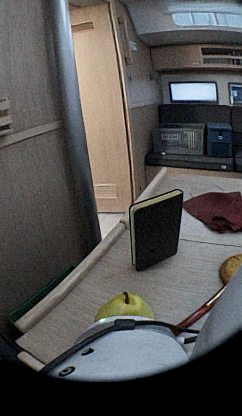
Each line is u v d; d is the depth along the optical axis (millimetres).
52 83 862
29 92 762
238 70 1606
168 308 232
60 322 231
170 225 314
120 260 362
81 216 1059
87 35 1333
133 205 298
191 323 181
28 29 685
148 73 1885
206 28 1252
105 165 1681
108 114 1530
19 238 767
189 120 1994
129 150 1612
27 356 147
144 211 285
